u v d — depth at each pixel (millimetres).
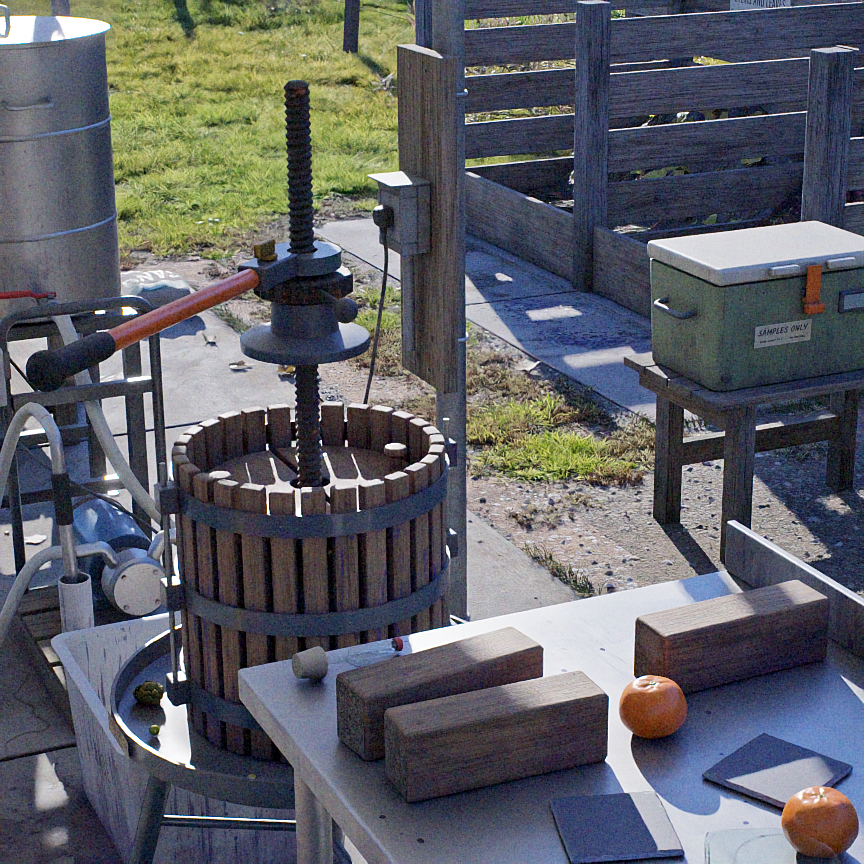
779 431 4648
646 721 1759
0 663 3891
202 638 2475
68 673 3184
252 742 2470
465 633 2005
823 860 1579
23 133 4034
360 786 1703
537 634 2001
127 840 3084
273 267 2322
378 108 10206
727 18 6575
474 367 5803
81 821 3296
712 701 1852
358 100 10274
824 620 1916
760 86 6715
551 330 6184
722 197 6787
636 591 2104
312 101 10395
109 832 3227
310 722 1820
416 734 1653
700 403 4177
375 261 7094
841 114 5211
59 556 3660
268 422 2667
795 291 4182
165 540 2462
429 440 2528
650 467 4935
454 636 1999
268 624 2398
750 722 1810
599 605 2069
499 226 7239
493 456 5034
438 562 2500
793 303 4191
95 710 3049
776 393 4187
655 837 1603
